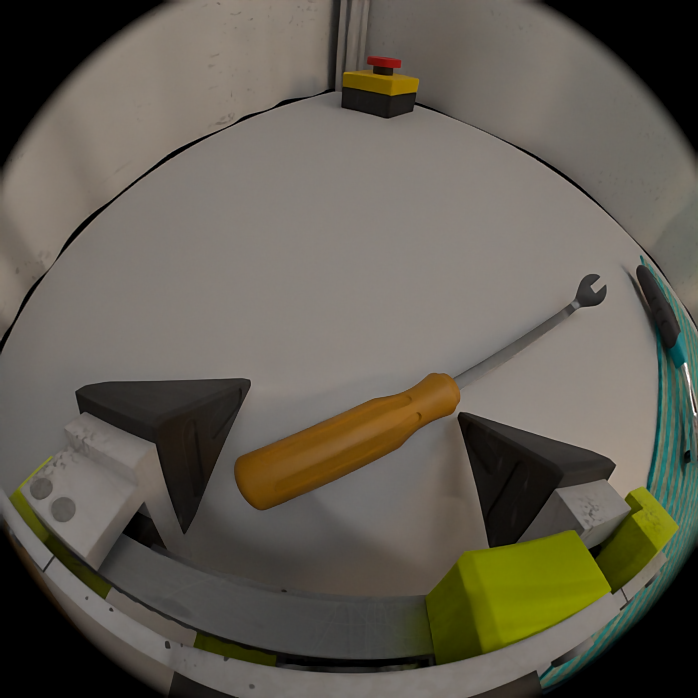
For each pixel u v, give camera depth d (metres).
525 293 0.141
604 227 0.204
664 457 0.093
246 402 0.106
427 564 0.083
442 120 0.263
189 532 0.081
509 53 0.142
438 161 0.199
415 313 0.129
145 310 0.121
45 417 0.086
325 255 0.140
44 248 0.118
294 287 0.131
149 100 0.130
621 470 0.097
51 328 0.111
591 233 0.189
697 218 0.094
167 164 0.191
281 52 0.196
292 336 0.120
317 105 0.258
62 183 0.108
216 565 0.076
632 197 0.180
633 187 0.169
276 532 0.086
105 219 0.157
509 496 0.060
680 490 0.077
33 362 0.098
